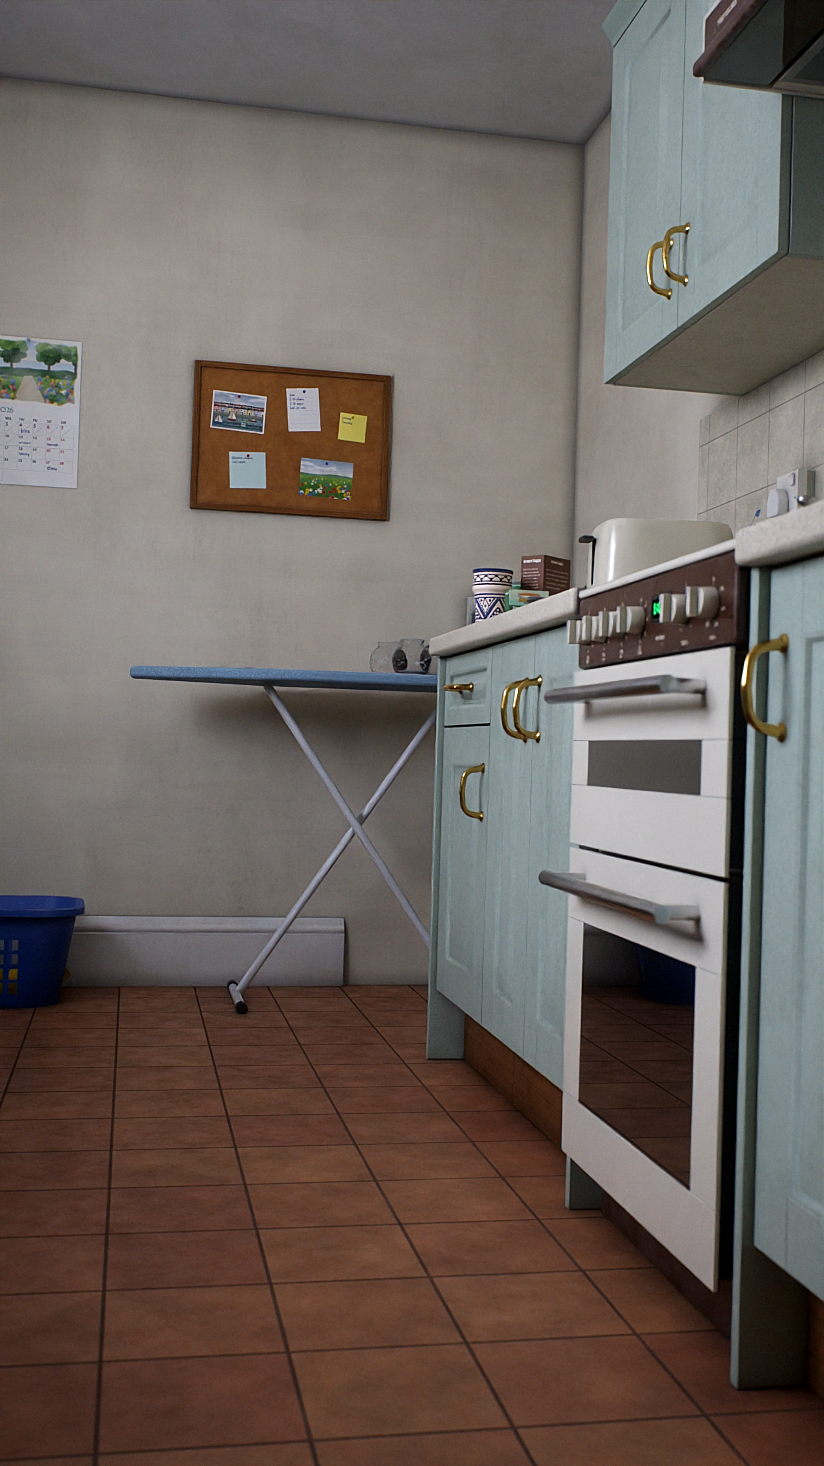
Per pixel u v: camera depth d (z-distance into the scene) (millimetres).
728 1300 1614
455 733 2941
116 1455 1310
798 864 1421
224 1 3406
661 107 2649
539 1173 2237
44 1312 1633
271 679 3533
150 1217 1973
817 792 1391
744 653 1593
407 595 4030
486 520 4077
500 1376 1502
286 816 3956
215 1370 1495
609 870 1882
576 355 4135
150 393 3897
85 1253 1826
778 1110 1442
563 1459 1329
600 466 3903
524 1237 1938
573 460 4130
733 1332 1498
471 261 4077
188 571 3911
